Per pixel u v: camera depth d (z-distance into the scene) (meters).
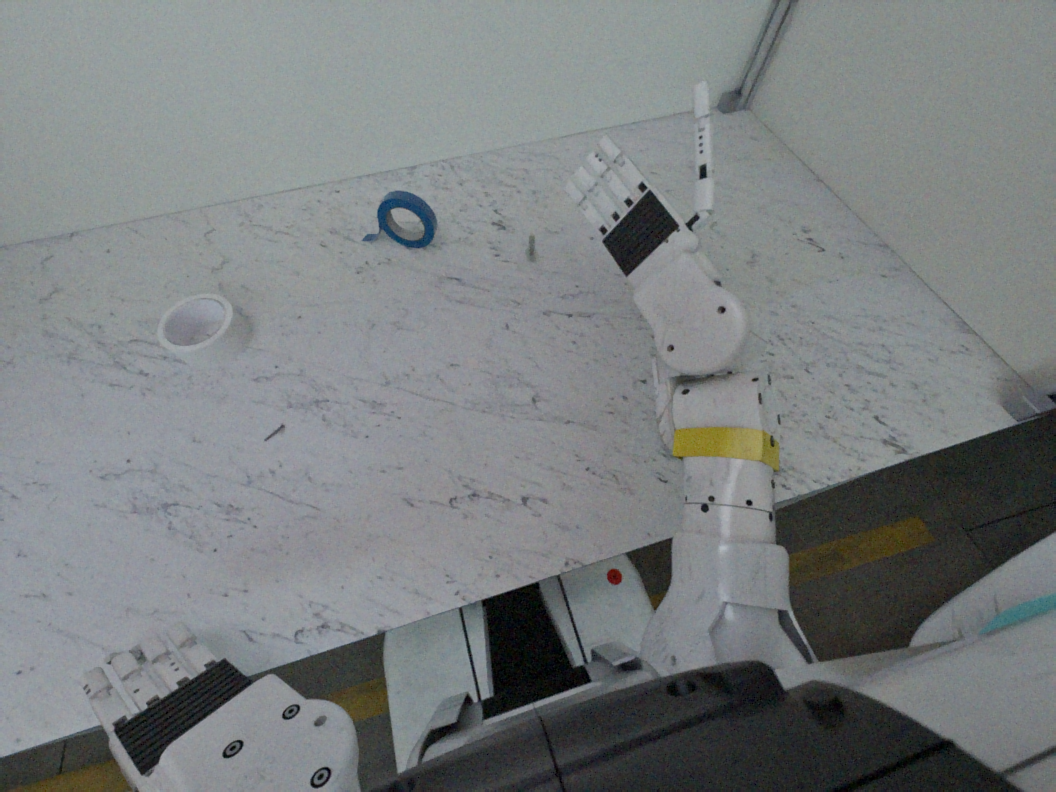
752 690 0.085
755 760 0.064
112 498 0.503
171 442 0.536
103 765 0.973
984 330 0.584
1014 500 1.222
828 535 1.185
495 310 0.628
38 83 0.552
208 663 0.361
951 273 0.604
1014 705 0.066
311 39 0.593
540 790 0.074
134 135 0.629
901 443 0.520
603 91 0.774
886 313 0.613
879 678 0.086
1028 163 0.502
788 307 0.621
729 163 0.781
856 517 1.206
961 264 0.590
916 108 0.592
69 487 0.511
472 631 0.760
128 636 0.435
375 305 0.636
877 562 1.150
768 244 0.682
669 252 0.428
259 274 0.669
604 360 0.583
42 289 0.662
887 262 0.660
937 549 1.163
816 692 0.074
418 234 0.679
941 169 0.583
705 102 0.391
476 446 0.527
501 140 0.798
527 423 0.541
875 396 0.551
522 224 0.713
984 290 0.573
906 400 0.547
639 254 0.450
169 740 0.283
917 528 1.189
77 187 0.665
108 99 0.585
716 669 0.094
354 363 0.588
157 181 0.690
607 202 0.480
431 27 0.620
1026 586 0.137
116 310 0.639
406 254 0.685
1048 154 0.485
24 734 0.398
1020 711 0.064
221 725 0.247
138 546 0.477
